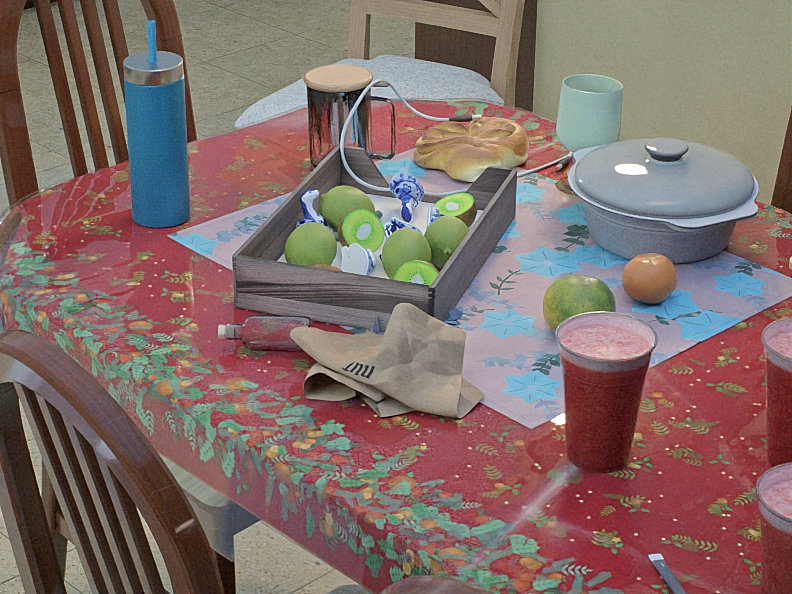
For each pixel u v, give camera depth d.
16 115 2.461
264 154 2.521
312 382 1.962
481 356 2.018
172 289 2.158
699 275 2.200
